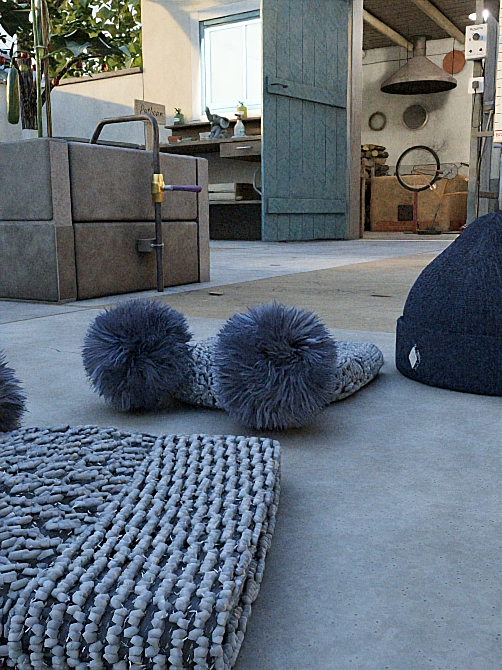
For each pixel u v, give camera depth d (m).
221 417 0.614
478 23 3.759
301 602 0.317
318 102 4.857
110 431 0.445
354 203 5.402
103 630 0.254
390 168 9.360
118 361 0.590
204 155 5.982
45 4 1.843
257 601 0.318
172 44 5.982
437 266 0.740
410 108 9.081
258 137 4.979
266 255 3.299
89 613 0.259
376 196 8.544
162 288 1.682
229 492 0.358
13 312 1.338
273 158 4.558
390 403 0.654
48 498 0.340
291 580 0.336
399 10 7.527
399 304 1.405
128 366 0.593
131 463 0.399
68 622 0.258
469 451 0.518
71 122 6.754
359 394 0.689
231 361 0.539
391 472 0.478
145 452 0.425
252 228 5.837
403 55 9.031
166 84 6.081
